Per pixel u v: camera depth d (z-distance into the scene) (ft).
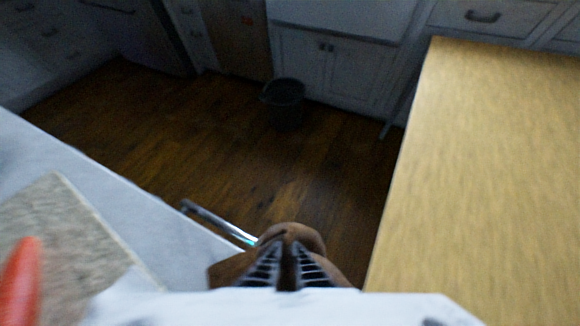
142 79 6.819
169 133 5.358
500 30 2.817
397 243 1.427
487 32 2.890
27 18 5.519
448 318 0.171
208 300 0.194
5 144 1.259
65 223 0.938
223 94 6.167
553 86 2.245
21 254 0.789
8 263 0.760
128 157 4.970
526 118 2.009
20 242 0.824
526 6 2.554
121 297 0.744
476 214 1.514
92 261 0.840
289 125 4.989
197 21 5.222
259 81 5.825
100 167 1.126
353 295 0.204
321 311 0.178
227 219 3.975
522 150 1.806
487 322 1.172
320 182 4.329
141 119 5.715
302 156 4.733
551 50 2.754
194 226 0.914
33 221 0.952
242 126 5.373
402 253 1.391
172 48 5.695
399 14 3.083
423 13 3.047
